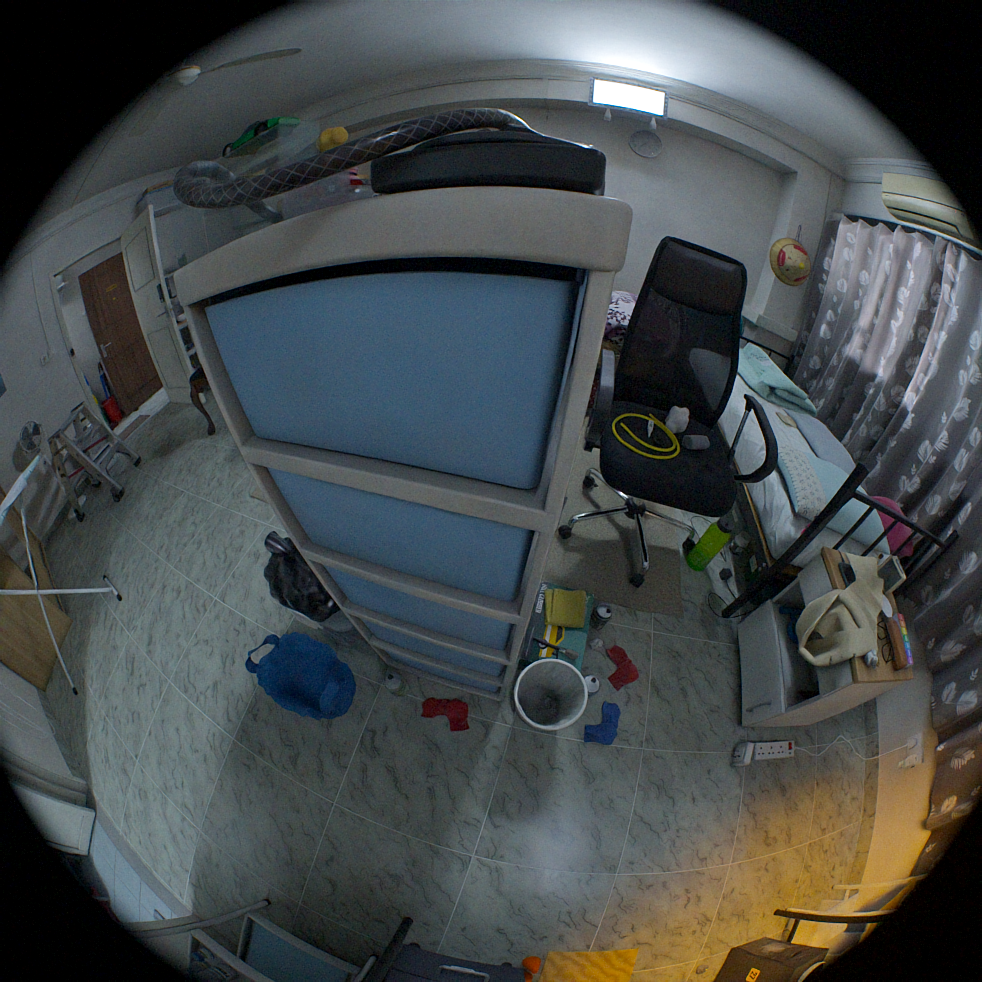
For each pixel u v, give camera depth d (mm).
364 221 132
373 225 134
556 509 274
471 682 897
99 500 1391
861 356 1069
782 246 1286
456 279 167
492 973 273
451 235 135
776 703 708
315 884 478
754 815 623
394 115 1229
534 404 222
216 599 1092
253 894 367
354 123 1225
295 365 240
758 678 848
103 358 1627
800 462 944
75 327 1122
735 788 713
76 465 1309
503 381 215
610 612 1076
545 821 713
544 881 574
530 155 101
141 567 1116
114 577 1035
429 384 230
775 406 1510
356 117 1176
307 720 858
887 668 420
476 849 647
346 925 390
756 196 1222
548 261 139
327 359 230
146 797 441
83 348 1383
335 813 669
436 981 210
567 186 113
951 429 445
